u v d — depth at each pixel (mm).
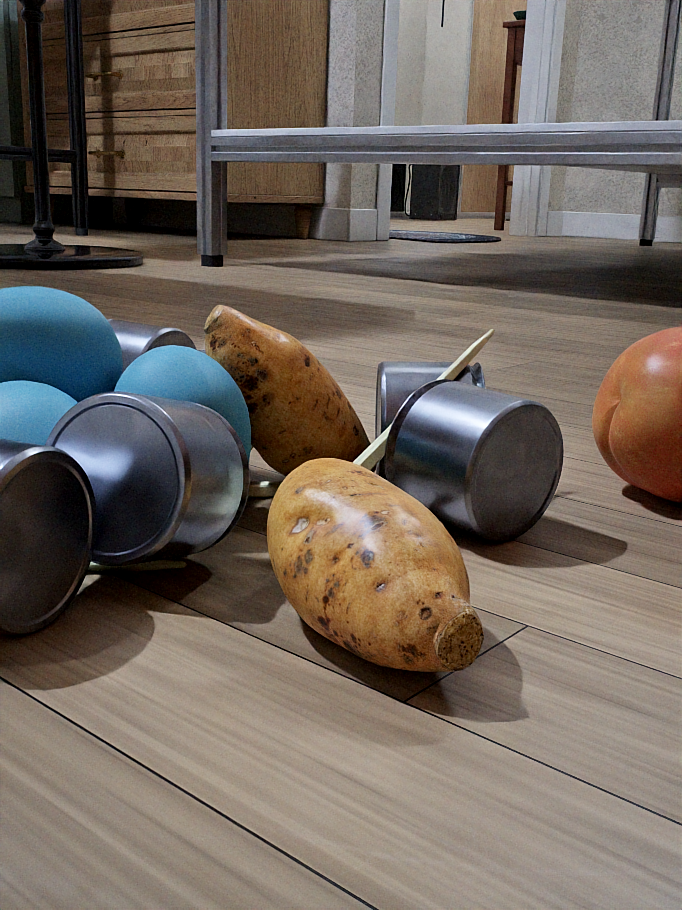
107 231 2854
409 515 294
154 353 398
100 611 327
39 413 381
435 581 275
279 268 1750
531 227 3534
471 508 383
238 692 277
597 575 373
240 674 288
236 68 2436
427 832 219
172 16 2446
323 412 435
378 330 1011
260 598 341
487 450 381
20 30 2870
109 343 438
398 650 272
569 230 3641
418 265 1936
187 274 1570
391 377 455
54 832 215
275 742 253
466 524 392
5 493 287
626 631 325
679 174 2972
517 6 5900
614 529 425
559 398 699
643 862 212
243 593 345
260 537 401
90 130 2742
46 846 211
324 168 2768
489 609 339
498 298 1365
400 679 288
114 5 2585
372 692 280
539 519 435
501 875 206
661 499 470
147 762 242
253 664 294
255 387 422
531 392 717
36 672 285
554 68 3386
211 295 1281
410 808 228
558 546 402
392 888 202
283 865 207
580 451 554
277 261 1915
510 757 250
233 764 243
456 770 243
